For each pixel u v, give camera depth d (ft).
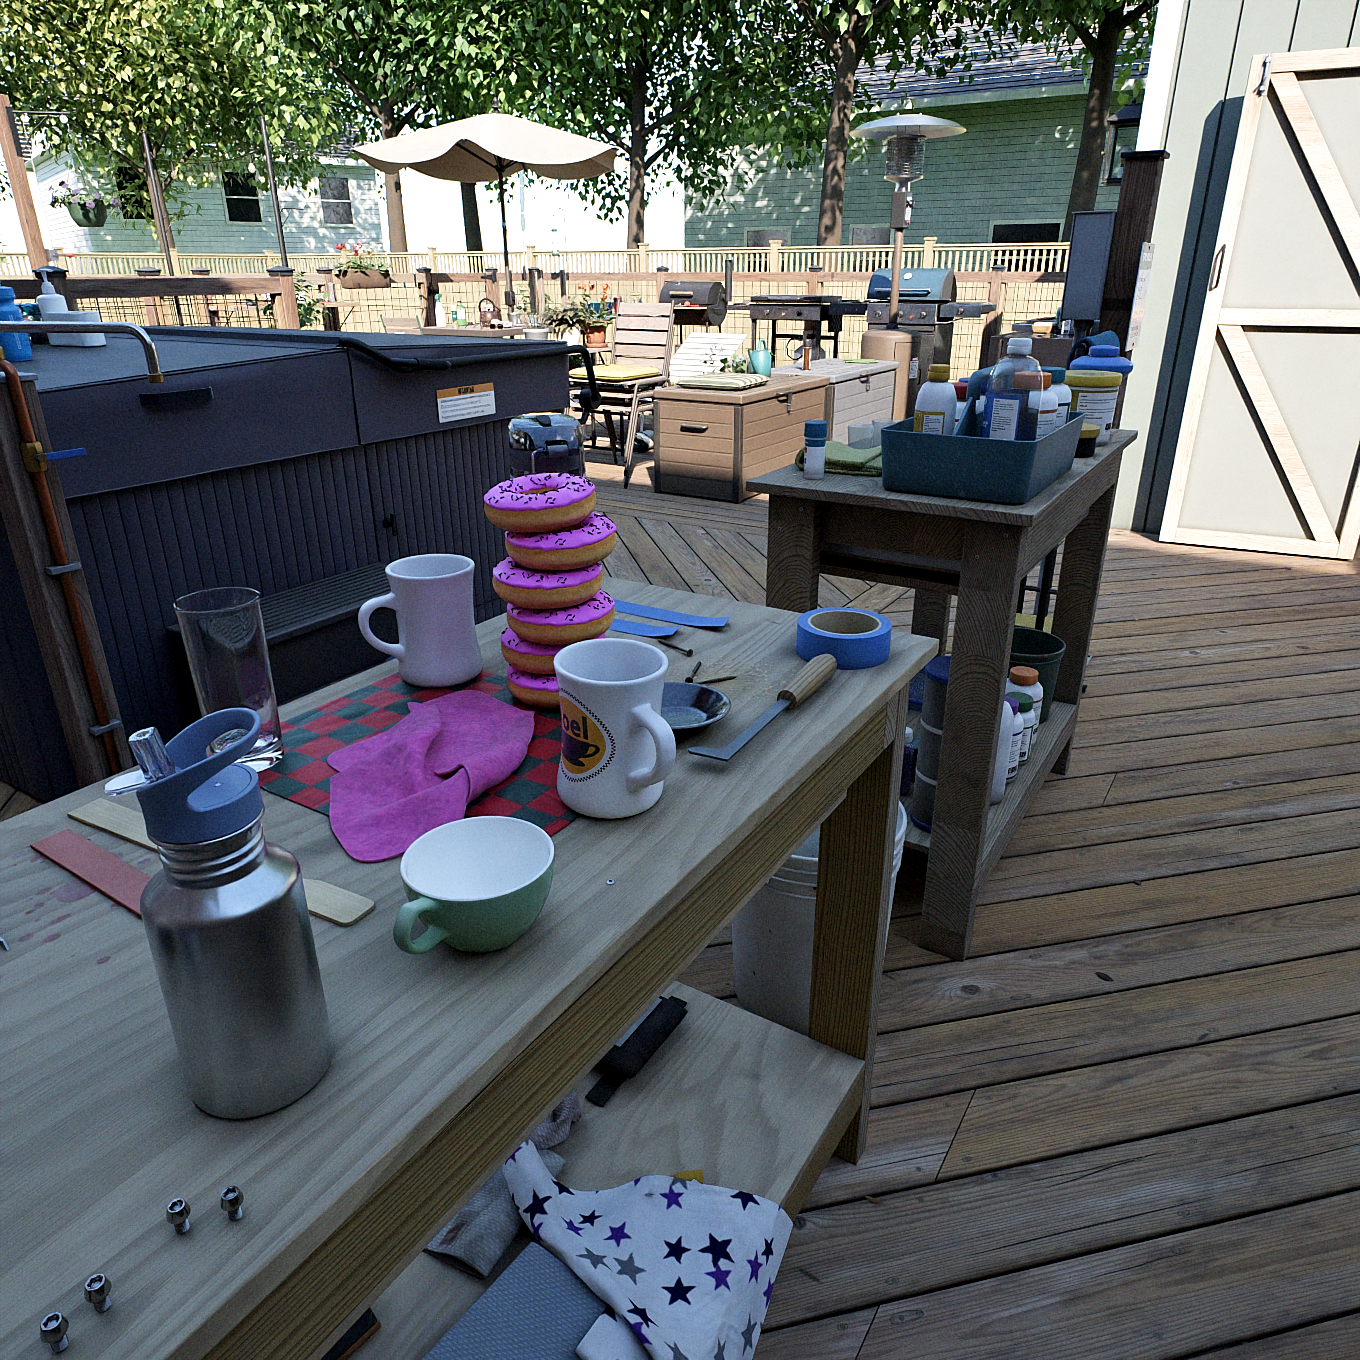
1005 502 4.928
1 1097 1.672
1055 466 5.330
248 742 1.450
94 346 9.588
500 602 11.662
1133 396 15.008
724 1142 3.948
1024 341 4.831
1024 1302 4.003
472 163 28.376
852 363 22.177
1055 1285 4.069
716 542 15.091
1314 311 13.076
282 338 9.309
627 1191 3.647
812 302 29.368
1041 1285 4.069
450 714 3.074
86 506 7.402
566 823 2.481
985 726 5.351
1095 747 8.616
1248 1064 5.189
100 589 7.619
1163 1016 5.525
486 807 2.556
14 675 7.290
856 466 5.646
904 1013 5.554
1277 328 13.418
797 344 48.069
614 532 2.996
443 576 3.130
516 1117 1.994
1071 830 7.349
